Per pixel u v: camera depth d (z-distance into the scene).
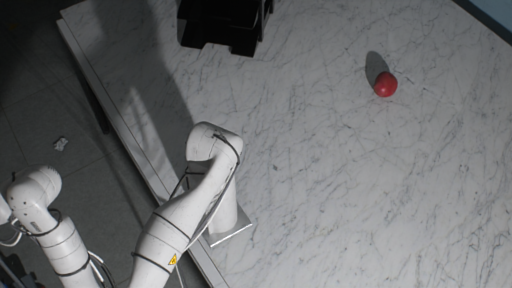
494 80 1.661
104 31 1.828
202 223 1.088
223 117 1.568
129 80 1.671
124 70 1.700
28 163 2.355
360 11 1.879
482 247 1.287
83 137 2.447
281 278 1.251
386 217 1.350
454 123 1.545
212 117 1.568
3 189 0.868
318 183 1.419
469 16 1.871
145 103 1.607
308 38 1.785
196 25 1.824
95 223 2.159
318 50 1.747
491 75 1.675
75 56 1.755
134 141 1.519
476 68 1.695
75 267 0.888
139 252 0.988
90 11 1.905
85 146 2.413
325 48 1.753
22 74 2.728
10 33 2.953
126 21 1.859
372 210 1.364
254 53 1.716
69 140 2.437
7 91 2.650
